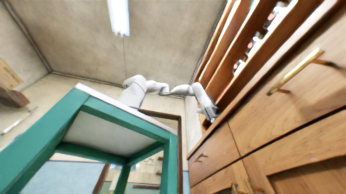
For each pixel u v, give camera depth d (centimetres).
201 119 125.8
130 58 242.6
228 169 49.4
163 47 224.3
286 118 32.4
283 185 31.8
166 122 396.4
